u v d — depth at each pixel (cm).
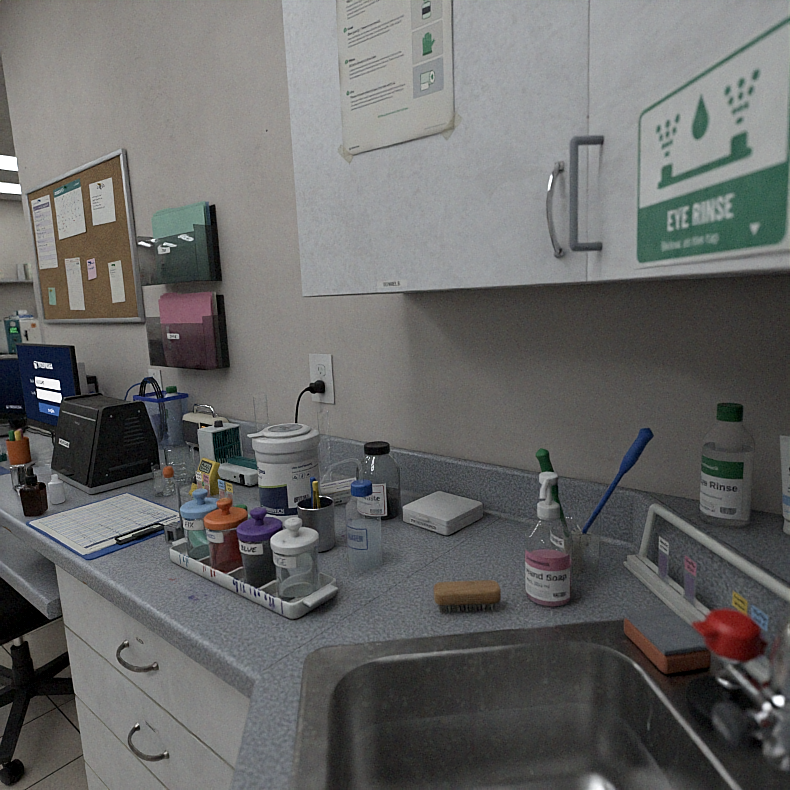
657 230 53.0
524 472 111.3
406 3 80.5
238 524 93.5
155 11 171.1
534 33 69.6
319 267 100.0
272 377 161.1
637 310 94.9
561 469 108.0
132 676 101.1
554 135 69.9
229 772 82.7
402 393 130.8
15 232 697.4
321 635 77.4
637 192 56.1
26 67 236.5
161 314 187.8
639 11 54.0
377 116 86.7
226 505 94.3
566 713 74.1
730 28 42.1
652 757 64.7
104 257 214.2
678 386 92.5
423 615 81.1
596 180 64.8
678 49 48.4
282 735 59.9
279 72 141.0
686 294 89.8
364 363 137.1
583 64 66.5
